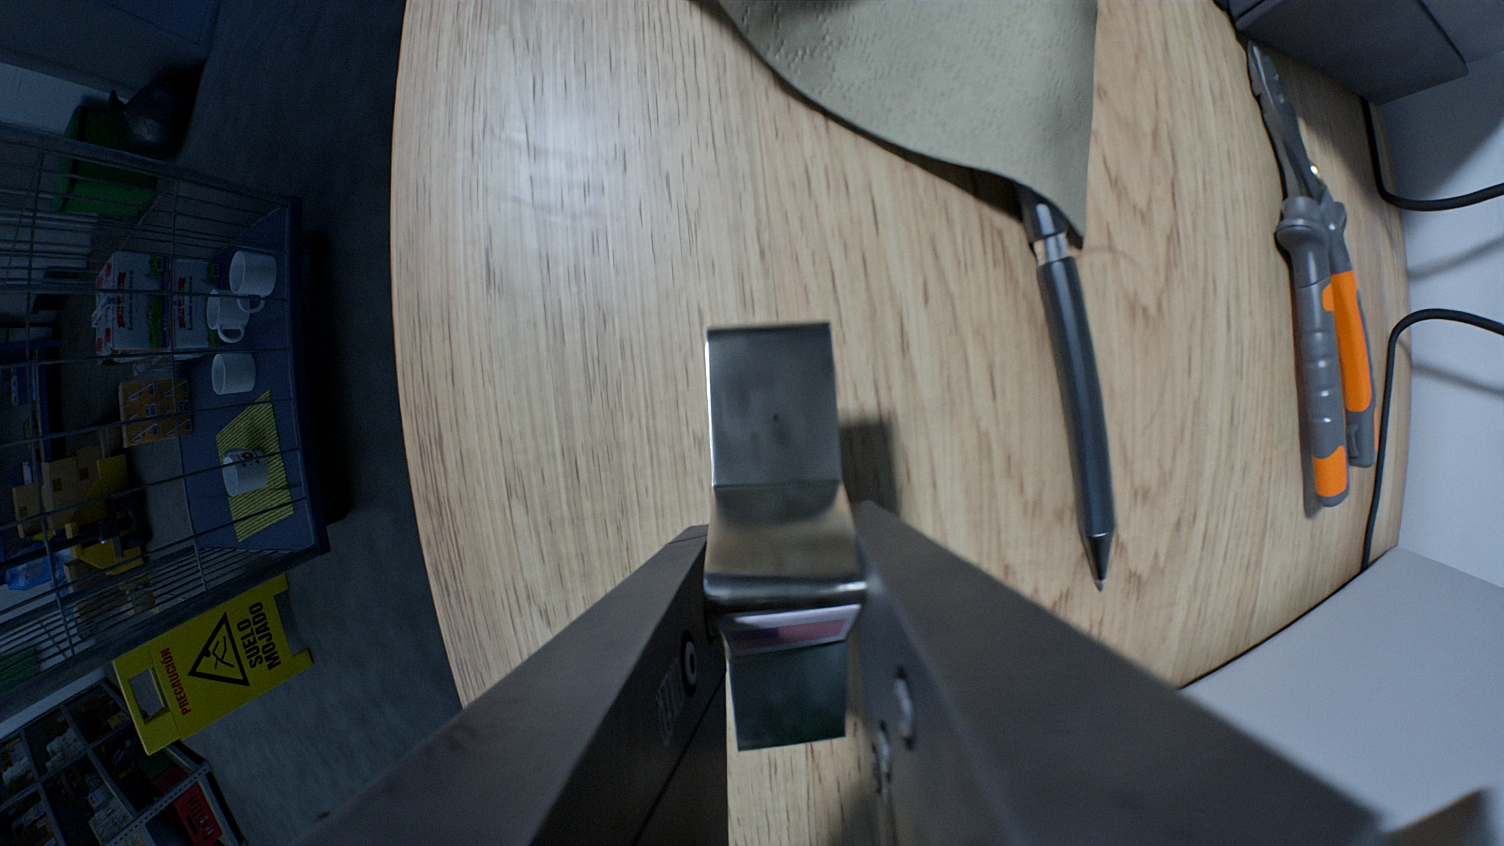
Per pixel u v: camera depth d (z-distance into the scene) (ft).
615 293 0.464
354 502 3.110
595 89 0.441
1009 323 0.454
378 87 2.751
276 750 3.555
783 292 0.459
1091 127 0.426
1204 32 0.394
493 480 0.488
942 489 0.474
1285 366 0.440
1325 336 0.363
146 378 3.126
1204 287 0.438
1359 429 0.374
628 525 0.487
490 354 0.473
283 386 2.465
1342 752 0.222
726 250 0.456
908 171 0.442
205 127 2.768
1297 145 0.362
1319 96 0.379
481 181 0.454
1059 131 0.395
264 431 2.497
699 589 0.256
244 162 2.820
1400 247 0.387
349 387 3.012
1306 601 0.476
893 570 0.194
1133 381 0.455
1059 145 0.396
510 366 0.474
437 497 0.493
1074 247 0.443
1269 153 0.406
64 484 2.043
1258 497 0.462
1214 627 0.484
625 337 0.468
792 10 0.391
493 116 0.446
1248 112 0.402
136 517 3.370
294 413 2.476
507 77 0.440
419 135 0.448
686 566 0.245
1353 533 0.460
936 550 0.208
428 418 0.483
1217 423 0.455
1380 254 0.398
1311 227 0.349
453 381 0.478
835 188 0.447
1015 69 0.388
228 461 2.249
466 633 0.510
